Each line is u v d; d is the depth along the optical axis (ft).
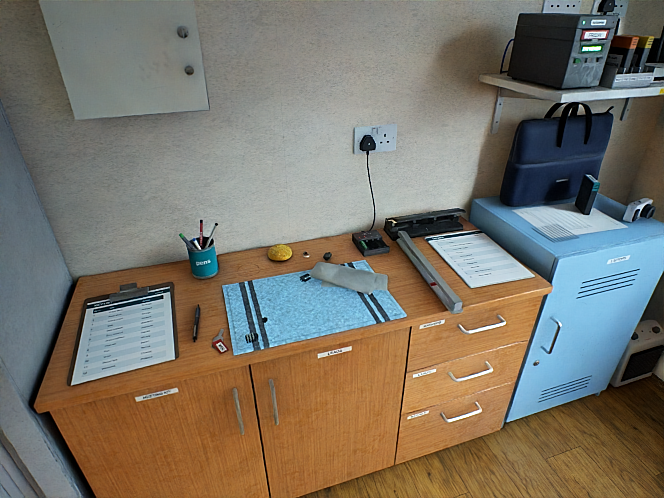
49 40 3.114
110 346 3.187
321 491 4.630
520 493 4.601
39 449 2.958
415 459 4.952
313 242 4.577
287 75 3.774
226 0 3.345
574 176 4.879
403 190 4.784
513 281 3.934
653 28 4.774
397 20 3.840
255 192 4.229
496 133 4.803
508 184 4.758
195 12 3.116
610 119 4.702
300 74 3.805
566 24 3.334
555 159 4.658
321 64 3.820
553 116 4.940
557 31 3.428
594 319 4.647
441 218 4.921
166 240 4.180
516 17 4.188
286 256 4.222
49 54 3.155
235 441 3.601
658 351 5.693
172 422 3.258
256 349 3.161
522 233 4.343
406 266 4.160
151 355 3.105
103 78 3.107
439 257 4.304
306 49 3.716
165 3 3.002
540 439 5.171
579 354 4.922
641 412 5.501
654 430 5.268
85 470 3.218
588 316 4.578
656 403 5.623
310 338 3.276
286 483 4.152
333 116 4.096
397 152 4.517
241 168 4.062
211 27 3.404
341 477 4.417
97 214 3.845
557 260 3.955
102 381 2.906
